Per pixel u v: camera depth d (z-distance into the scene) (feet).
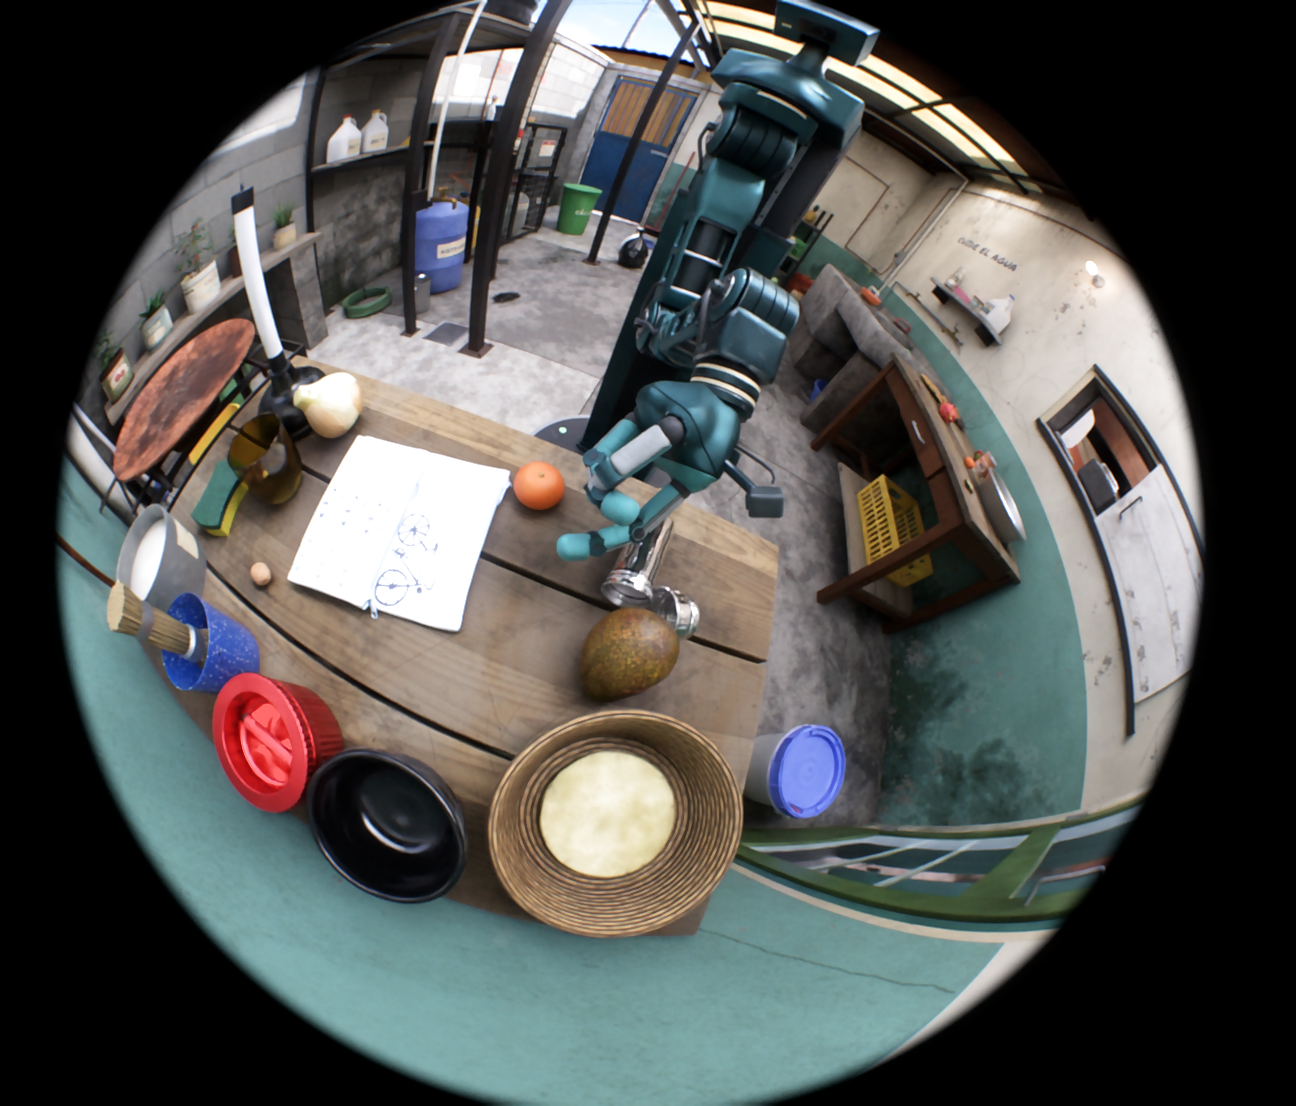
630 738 0.987
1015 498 3.228
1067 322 1.678
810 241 9.321
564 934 0.637
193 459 1.923
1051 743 1.540
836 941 0.579
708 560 1.376
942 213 4.373
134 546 0.359
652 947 0.640
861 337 4.979
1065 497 2.253
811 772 2.901
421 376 4.418
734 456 0.899
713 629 1.256
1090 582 1.673
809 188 1.108
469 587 1.051
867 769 3.930
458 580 1.011
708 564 1.368
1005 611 3.036
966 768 2.621
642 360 2.588
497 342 5.178
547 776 0.870
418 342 4.695
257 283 0.478
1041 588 2.498
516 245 7.267
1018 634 2.698
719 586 1.342
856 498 5.323
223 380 1.012
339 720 0.735
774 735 3.437
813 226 7.858
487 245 3.320
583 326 6.044
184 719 0.415
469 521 1.096
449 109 2.700
